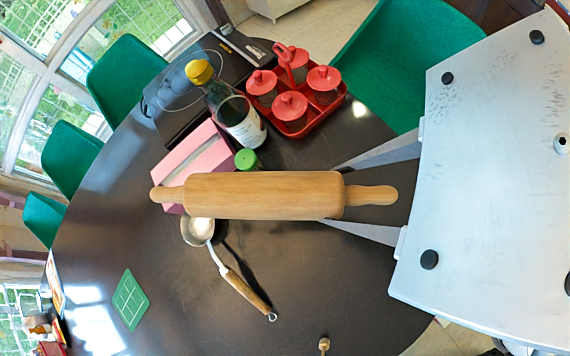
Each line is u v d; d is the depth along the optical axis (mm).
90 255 535
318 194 166
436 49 511
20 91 568
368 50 728
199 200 173
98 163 615
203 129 452
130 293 467
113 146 609
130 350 429
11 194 788
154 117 499
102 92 795
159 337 425
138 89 943
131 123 609
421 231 60
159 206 504
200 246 457
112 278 493
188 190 174
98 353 447
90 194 593
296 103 400
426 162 68
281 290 405
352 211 414
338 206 166
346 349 351
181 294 441
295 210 170
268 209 171
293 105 399
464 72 57
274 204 169
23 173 945
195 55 527
